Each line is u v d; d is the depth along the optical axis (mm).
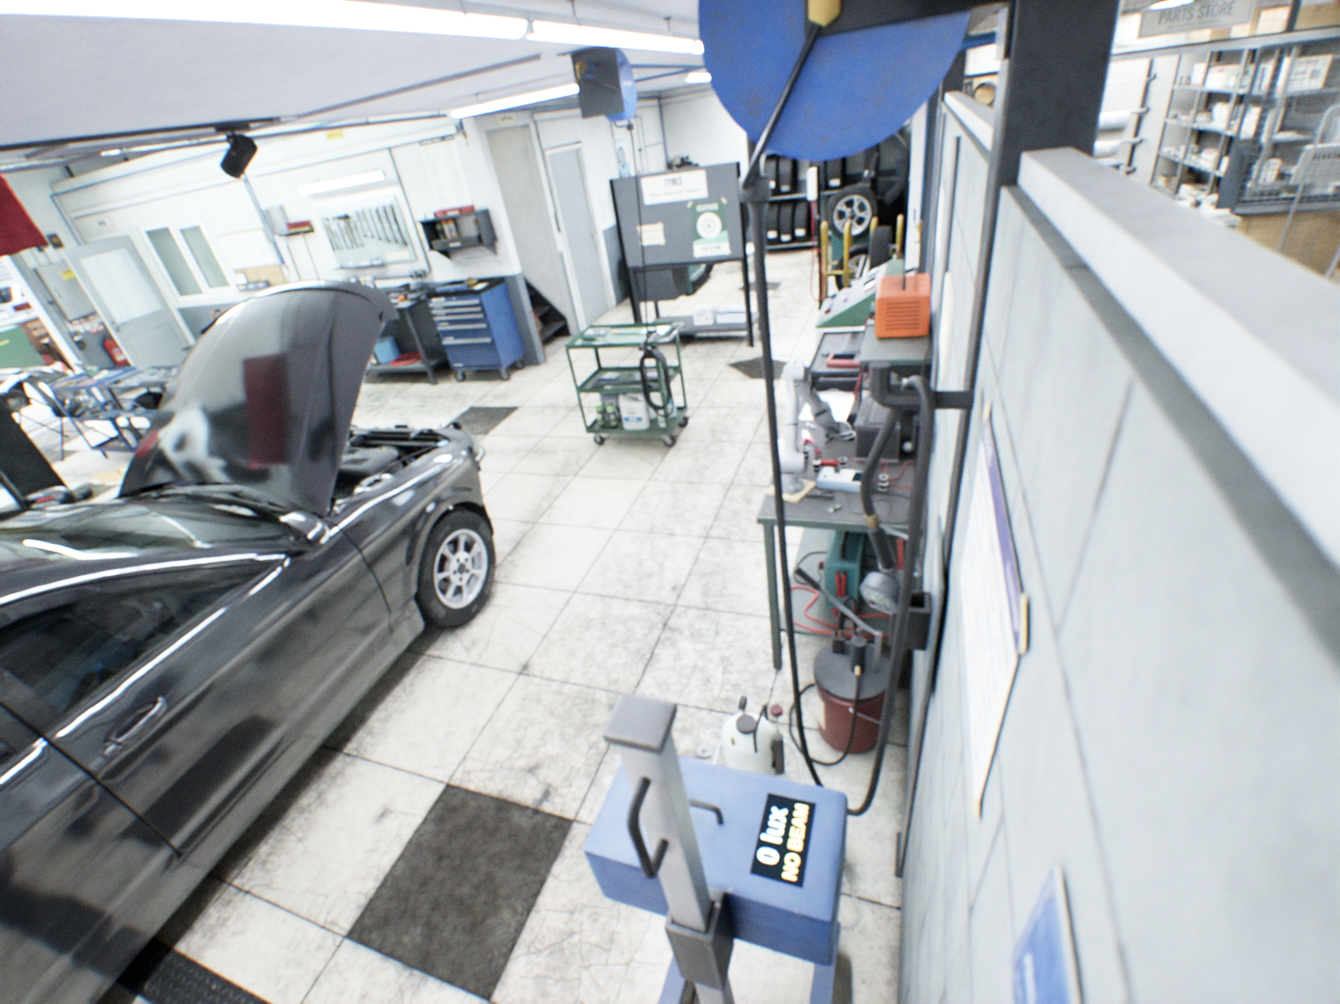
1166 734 248
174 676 1894
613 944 1885
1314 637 167
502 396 6143
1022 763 491
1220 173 5992
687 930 1045
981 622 736
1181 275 315
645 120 8925
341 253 6788
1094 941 303
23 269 7496
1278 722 176
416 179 5999
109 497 5531
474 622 3288
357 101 3301
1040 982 363
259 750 2161
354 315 2855
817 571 2874
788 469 2278
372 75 2566
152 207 7352
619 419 4884
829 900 1061
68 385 5884
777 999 1703
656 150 9378
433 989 1846
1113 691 310
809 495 2291
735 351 6220
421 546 2845
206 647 1987
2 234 2798
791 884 1091
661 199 5699
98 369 6136
